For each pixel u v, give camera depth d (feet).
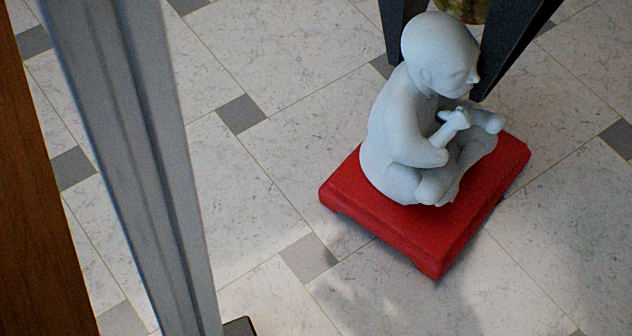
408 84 1.122
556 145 1.428
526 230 1.324
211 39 1.550
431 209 1.266
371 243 1.300
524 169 1.395
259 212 1.327
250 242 1.293
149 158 0.563
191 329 0.848
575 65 1.542
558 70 1.533
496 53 1.039
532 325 1.225
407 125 1.120
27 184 4.608
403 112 1.115
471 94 1.127
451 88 1.062
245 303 1.231
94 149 0.508
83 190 1.340
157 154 0.542
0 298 4.192
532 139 1.434
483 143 1.254
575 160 1.410
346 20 1.592
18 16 1.569
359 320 1.221
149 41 0.447
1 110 4.914
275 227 1.311
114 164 0.527
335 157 1.397
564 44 1.574
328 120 1.444
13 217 4.478
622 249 1.308
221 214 1.322
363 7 1.615
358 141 1.419
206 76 1.495
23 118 4.883
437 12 1.048
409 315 1.228
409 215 1.258
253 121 1.437
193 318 0.826
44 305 4.178
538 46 1.568
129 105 0.507
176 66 1.507
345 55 1.537
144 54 0.453
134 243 0.622
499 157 1.329
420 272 1.272
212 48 1.536
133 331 1.199
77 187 1.343
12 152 4.734
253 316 1.219
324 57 1.532
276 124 1.435
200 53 1.528
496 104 1.479
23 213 4.495
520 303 1.246
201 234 0.655
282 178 1.368
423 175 1.197
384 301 1.241
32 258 4.334
